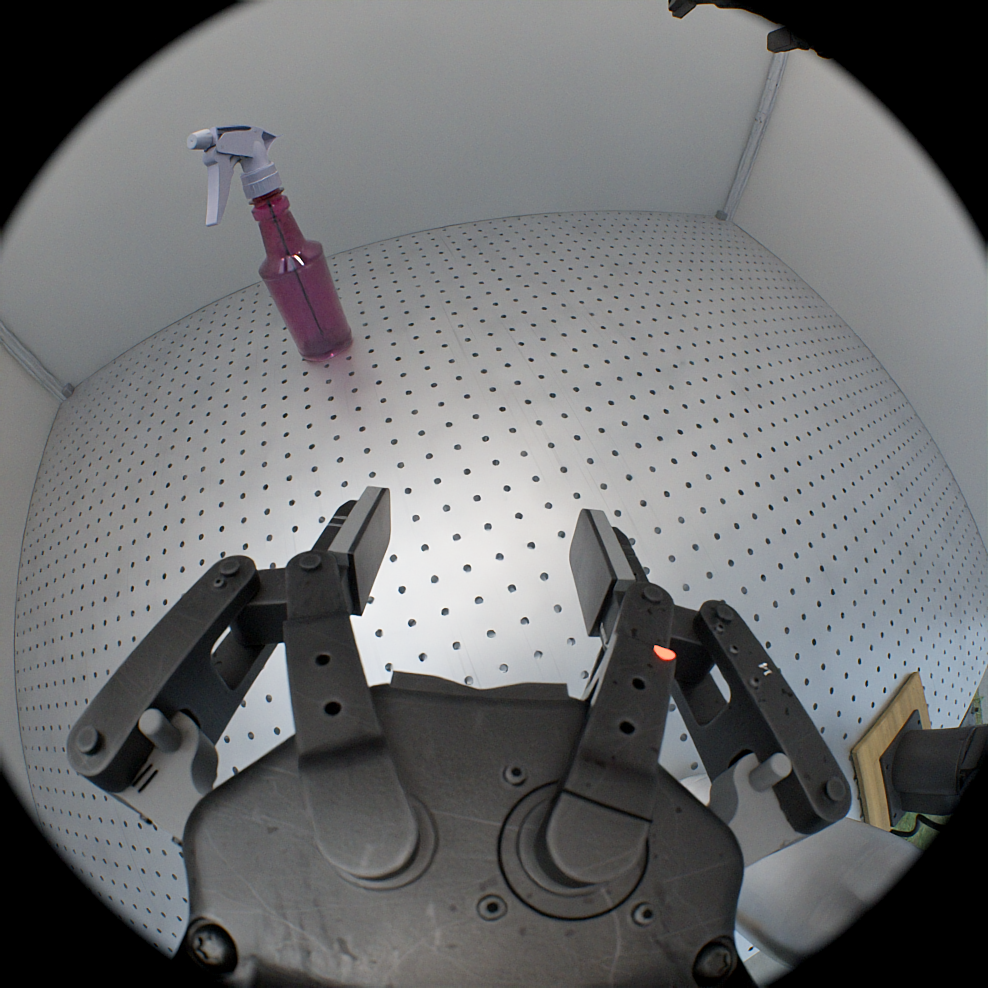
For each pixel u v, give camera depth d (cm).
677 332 38.5
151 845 15.0
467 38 23.2
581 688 23.3
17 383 27.0
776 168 40.2
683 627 7.9
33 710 17.8
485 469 30.5
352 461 31.0
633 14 20.0
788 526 28.0
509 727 5.2
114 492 30.1
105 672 21.7
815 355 39.0
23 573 25.0
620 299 40.9
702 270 46.0
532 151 41.2
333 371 35.7
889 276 31.4
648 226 51.8
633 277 43.4
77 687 20.5
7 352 23.8
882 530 27.5
